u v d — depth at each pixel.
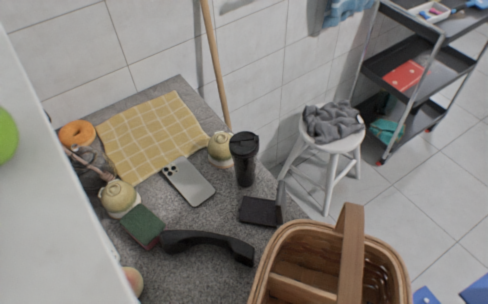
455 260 1.672
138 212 0.817
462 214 1.813
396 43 1.835
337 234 0.652
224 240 0.747
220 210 0.850
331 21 1.343
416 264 1.665
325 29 1.464
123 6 0.909
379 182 1.940
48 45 0.864
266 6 1.193
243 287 0.741
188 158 0.946
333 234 0.652
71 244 0.253
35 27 0.820
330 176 1.644
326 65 1.647
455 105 2.274
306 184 1.944
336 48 1.603
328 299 0.618
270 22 1.253
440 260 1.674
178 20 1.030
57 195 0.278
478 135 2.121
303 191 1.918
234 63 1.283
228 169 0.922
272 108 1.620
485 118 2.201
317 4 1.335
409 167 1.995
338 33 1.536
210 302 0.724
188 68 1.172
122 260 0.782
